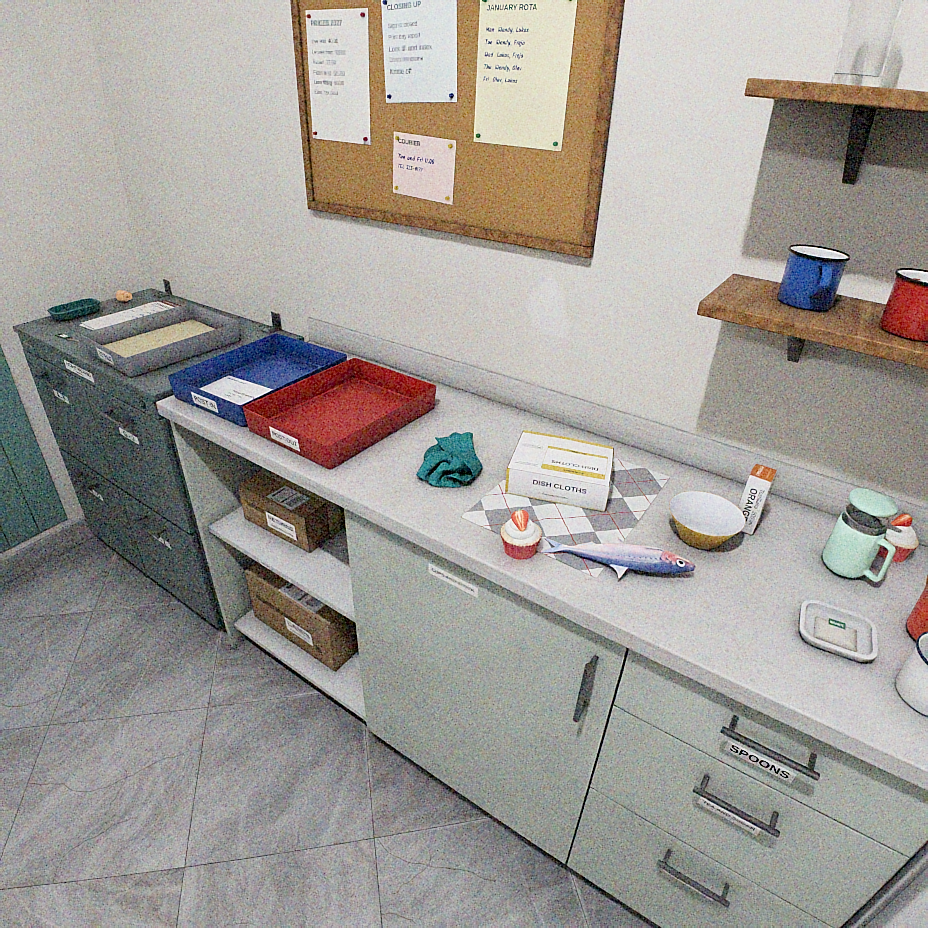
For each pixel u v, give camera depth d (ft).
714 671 2.669
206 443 5.175
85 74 5.959
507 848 4.713
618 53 3.290
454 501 3.706
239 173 5.498
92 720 5.531
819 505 3.706
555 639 3.296
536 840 4.406
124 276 7.060
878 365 3.231
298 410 4.620
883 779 2.467
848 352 3.293
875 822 2.583
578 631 3.164
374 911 4.298
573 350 4.311
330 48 4.296
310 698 5.852
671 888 3.699
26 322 6.199
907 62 2.603
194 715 5.635
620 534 3.471
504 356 4.681
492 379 4.780
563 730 3.615
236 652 6.291
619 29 3.205
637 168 3.522
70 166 6.160
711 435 3.984
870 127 2.741
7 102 5.485
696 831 3.318
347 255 5.167
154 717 5.594
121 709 5.646
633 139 3.462
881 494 3.049
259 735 5.491
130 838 4.646
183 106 5.544
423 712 4.519
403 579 3.891
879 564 3.293
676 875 3.409
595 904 4.370
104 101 6.206
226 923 4.179
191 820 4.802
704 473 4.045
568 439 3.980
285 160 5.101
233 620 6.164
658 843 3.569
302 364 5.351
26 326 6.098
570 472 3.648
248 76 4.926
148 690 5.844
